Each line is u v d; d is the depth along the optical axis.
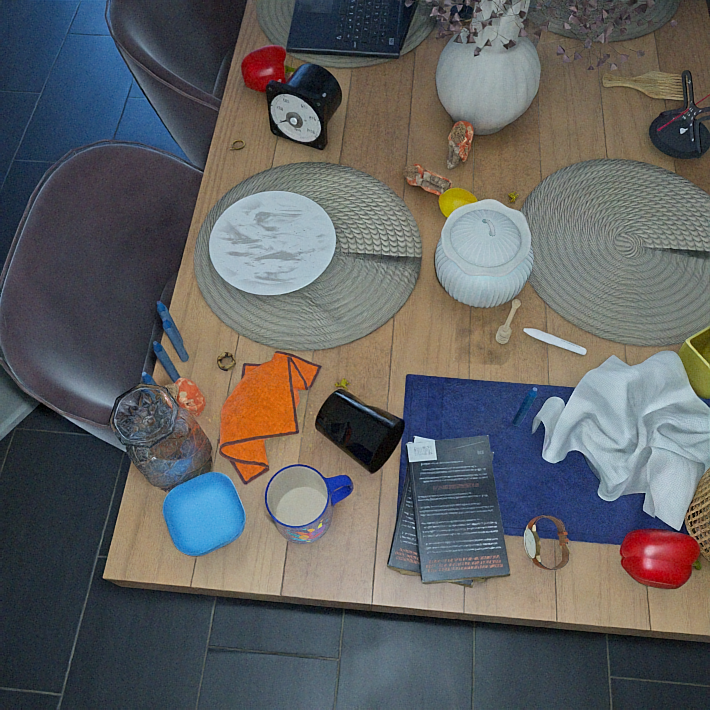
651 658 1.548
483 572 0.836
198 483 0.930
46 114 2.318
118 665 1.548
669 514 0.870
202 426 0.997
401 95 1.295
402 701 1.512
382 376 1.031
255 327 1.066
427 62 1.335
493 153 1.228
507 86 1.120
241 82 1.313
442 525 0.861
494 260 0.976
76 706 1.511
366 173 1.204
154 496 0.950
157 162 1.265
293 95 1.147
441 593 0.890
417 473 0.890
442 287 1.101
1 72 2.412
